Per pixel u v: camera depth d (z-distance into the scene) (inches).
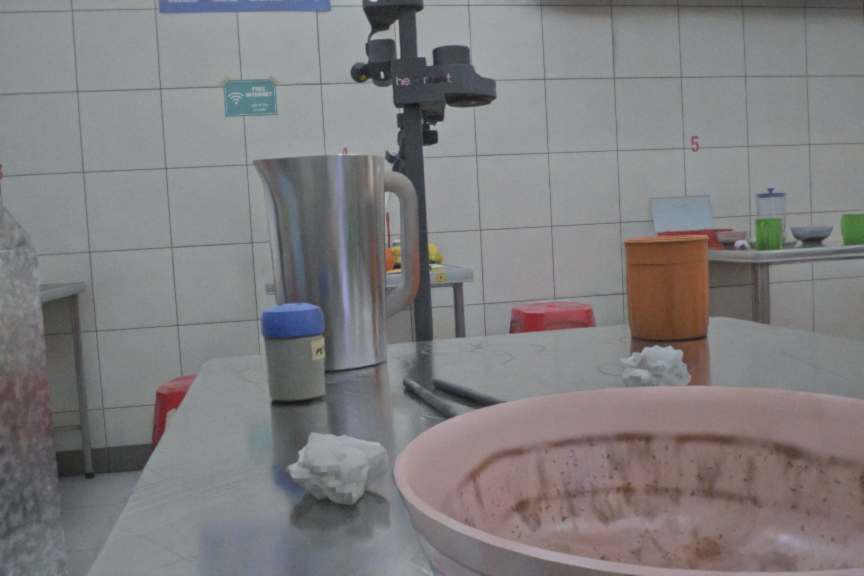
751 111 133.83
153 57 116.61
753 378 22.49
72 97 114.95
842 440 9.17
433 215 125.36
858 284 139.47
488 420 9.81
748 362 24.96
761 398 10.00
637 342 30.33
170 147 117.80
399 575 10.86
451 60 66.84
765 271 97.37
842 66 136.40
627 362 22.01
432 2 123.32
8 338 55.99
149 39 116.35
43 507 58.56
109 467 118.98
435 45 123.82
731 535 9.59
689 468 10.18
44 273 115.73
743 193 134.46
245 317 121.22
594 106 128.91
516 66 126.25
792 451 9.59
